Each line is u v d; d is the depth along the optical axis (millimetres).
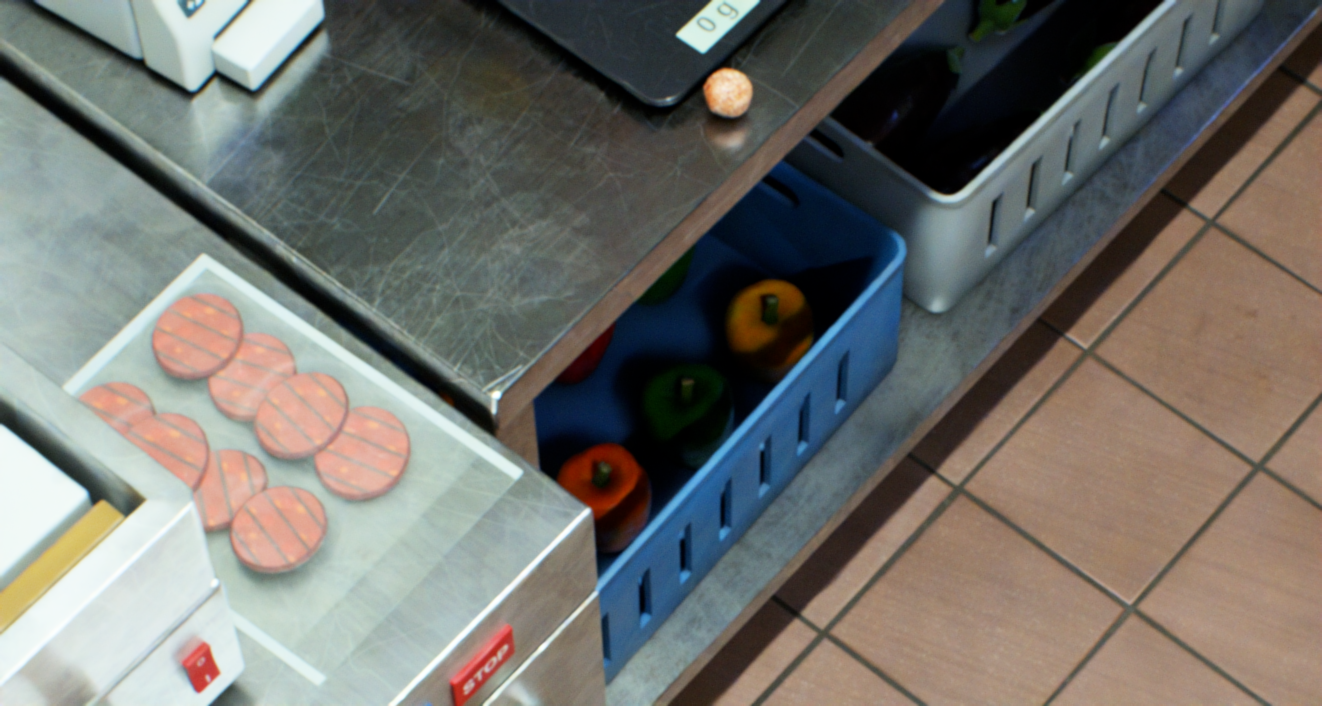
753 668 3038
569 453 2905
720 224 2998
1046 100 3102
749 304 2883
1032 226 3024
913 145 3015
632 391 2937
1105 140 3046
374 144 2229
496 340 2152
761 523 2880
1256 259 3269
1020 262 3019
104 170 2253
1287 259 3269
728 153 2228
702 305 2984
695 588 2847
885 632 3057
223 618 1974
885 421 2933
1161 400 3189
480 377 2138
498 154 2226
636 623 2771
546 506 2125
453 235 2193
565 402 2931
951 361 2965
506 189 2212
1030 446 3160
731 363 2953
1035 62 3124
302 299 2203
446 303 2166
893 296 2847
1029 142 2885
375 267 2179
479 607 2088
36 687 1838
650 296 2948
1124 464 3151
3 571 1871
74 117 2275
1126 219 3065
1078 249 3027
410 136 2233
